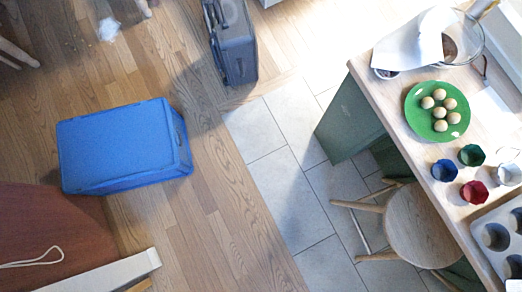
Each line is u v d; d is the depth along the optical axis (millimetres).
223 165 1780
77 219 1469
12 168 1797
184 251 1677
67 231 1358
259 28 1976
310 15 1991
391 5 1997
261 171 1768
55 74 1927
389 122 880
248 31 1398
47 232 1239
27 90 1906
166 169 1459
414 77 909
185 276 1648
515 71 874
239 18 1412
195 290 1632
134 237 1698
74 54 1956
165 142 1488
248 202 1730
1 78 1927
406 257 1060
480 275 806
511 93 893
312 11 1997
